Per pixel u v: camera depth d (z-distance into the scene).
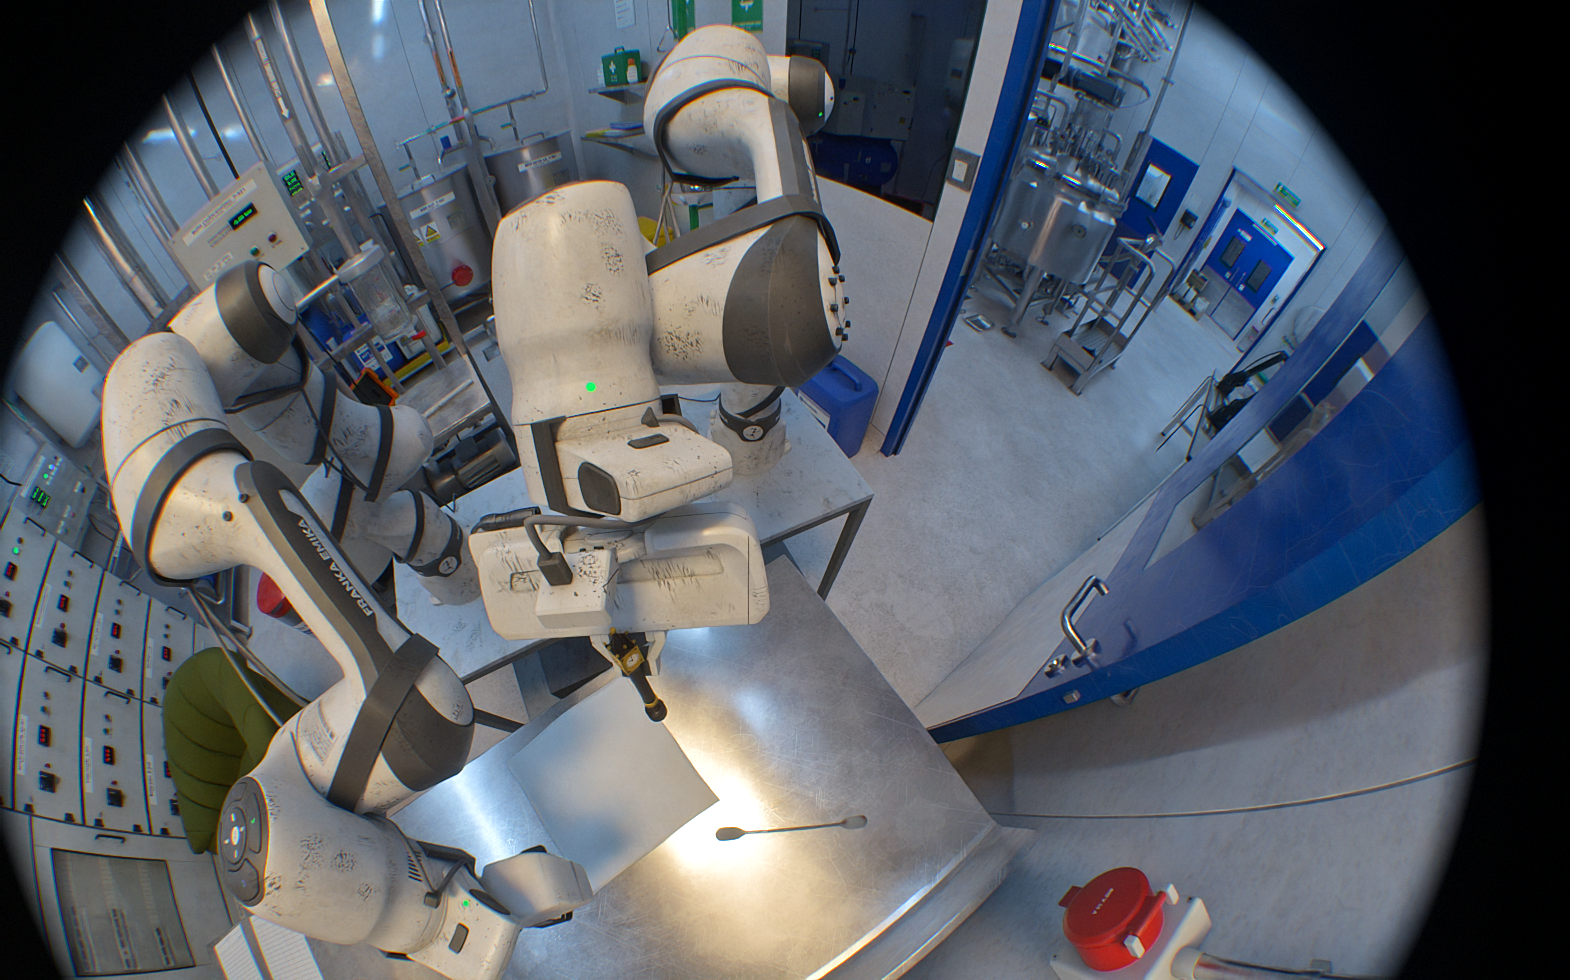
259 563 0.162
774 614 0.655
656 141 0.218
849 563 1.698
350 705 0.197
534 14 0.834
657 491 0.182
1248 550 0.252
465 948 0.201
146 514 0.100
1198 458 0.647
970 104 0.551
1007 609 1.619
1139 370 2.473
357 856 0.165
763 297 0.190
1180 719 0.399
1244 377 1.112
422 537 0.594
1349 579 0.109
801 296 0.191
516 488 0.865
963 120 0.607
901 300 1.280
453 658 0.722
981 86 0.483
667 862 0.523
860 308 1.463
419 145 1.372
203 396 0.130
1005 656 0.979
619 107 1.474
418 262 0.880
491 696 1.502
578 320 0.168
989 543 1.738
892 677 1.524
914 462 1.903
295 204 0.457
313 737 0.189
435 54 0.801
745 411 0.722
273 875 0.112
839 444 1.733
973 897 0.409
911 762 0.569
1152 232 2.530
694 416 0.931
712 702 0.606
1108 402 2.217
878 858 0.519
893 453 1.911
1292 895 0.092
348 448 0.394
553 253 0.149
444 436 1.121
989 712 0.711
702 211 1.744
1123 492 1.892
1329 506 0.133
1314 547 0.143
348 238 0.558
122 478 0.084
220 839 0.109
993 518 1.789
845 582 1.667
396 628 0.237
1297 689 0.206
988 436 1.992
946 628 1.591
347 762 0.189
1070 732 0.689
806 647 0.635
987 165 0.673
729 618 0.285
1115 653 0.423
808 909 0.496
